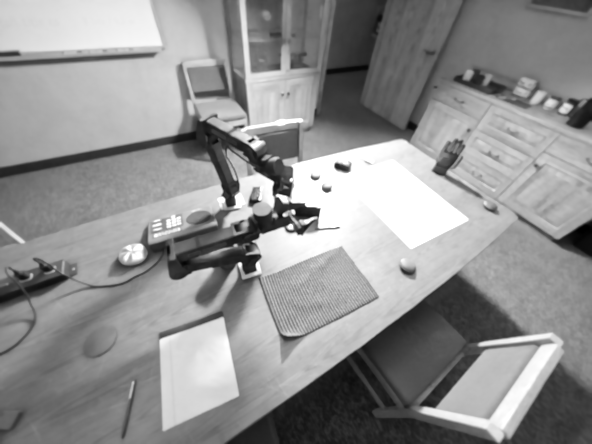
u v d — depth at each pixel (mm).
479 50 2540
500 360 870
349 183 1414
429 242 1159
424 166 1596
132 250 960
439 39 2682
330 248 1091
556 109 2160
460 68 2745
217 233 756
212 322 835
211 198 1245
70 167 2422
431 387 1025
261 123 2797
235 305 885
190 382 718
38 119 2103
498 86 2417
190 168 2557
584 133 1858
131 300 869
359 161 1577
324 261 1032
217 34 2329
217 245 750
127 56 2112
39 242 997
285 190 1209
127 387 702
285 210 763
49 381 697
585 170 1857
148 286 908
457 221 1270
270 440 836
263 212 734
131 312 841
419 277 1025
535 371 727
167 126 2678
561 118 2026
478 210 1343
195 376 728
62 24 1798
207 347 783
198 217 1094
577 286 1935
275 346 804
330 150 3004
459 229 1233
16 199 2091
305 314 881
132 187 2299
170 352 765
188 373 732
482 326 1656
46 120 2134
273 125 1615
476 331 1630
